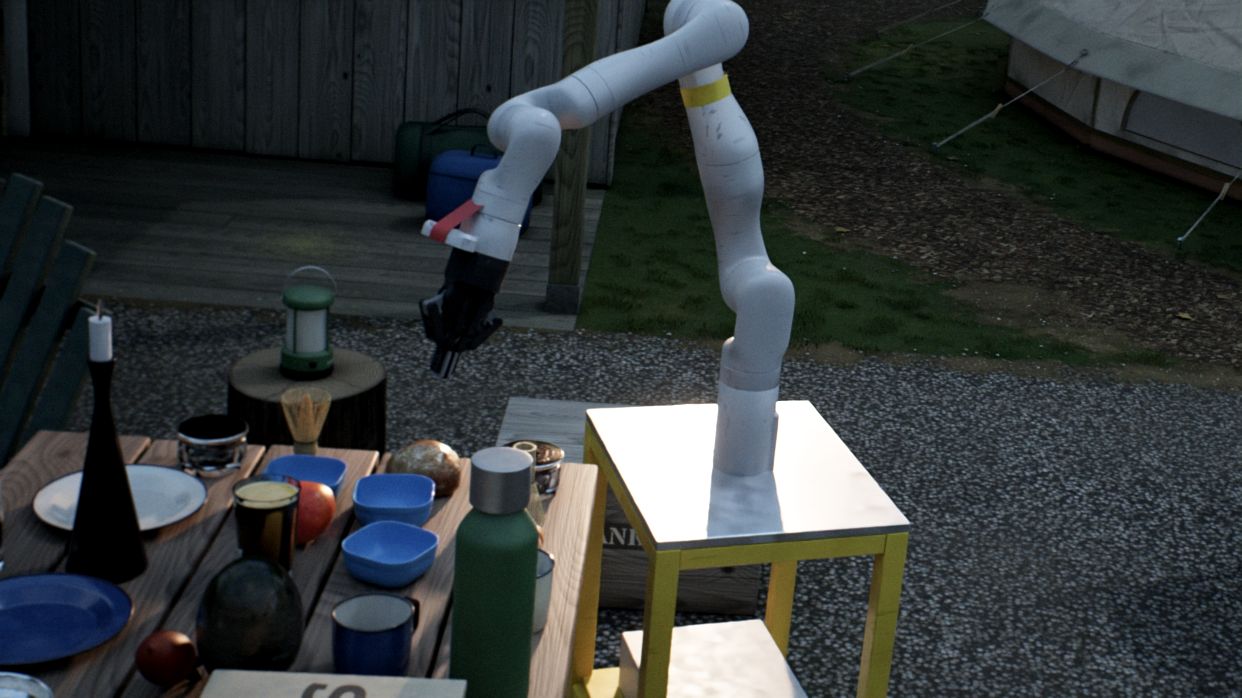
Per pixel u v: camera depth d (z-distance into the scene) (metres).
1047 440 4.727
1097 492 4.433
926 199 7.041
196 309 4.846
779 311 2.542
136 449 2.321
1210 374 5.420
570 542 2.227
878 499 2.592
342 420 3.384
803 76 9.163
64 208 2.741
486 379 4.630
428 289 5.242
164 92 6.245
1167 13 8.062
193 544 2.098
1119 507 4.361
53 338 2.690
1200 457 4.751
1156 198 7.570
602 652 3.384
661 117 7.832
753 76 8.992
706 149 2.436
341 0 6.223
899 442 4.580
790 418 2.849
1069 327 5.687
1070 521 4.244
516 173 2.187
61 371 2.665
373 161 6.421
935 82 9.484
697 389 4.755
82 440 2.326
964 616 3.711
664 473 2.583
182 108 6.271
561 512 2.305
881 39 10.592
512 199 2.194
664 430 2.736
